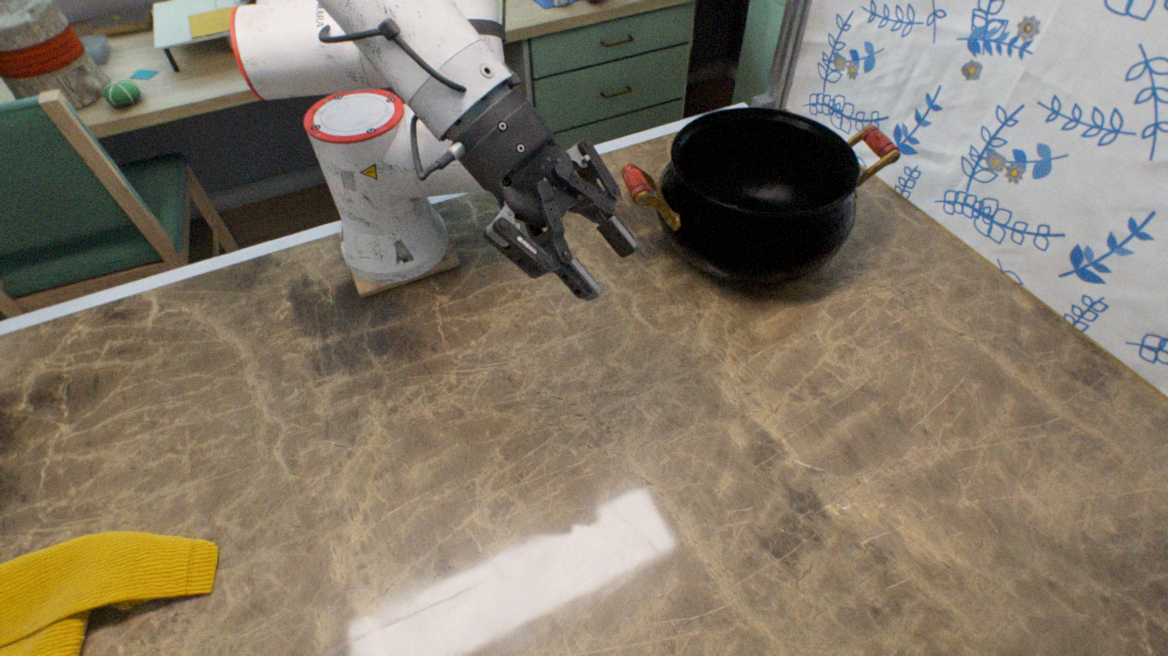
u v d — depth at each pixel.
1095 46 0.663
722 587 0.590
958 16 0.788
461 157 0.490
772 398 0.729
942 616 0.570
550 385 0.746
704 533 0.625
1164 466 0.664
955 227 0.900
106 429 0.715
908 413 0.713
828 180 0.897
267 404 0.734
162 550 0.600
